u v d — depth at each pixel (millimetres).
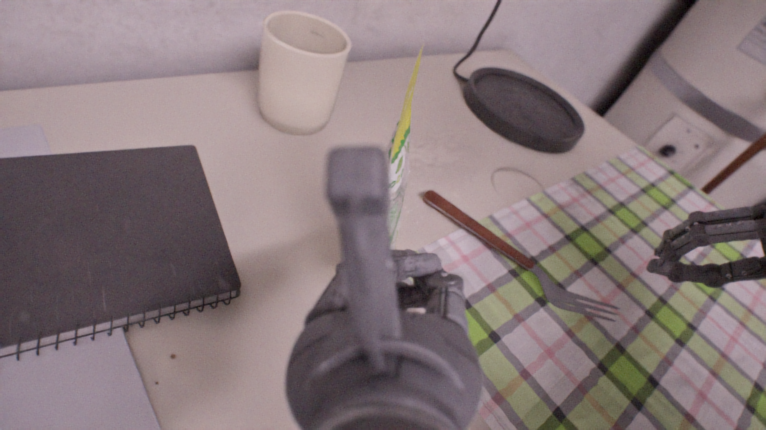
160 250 279
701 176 1042
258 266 310
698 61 983
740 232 269
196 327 267
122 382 231
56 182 290
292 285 308
